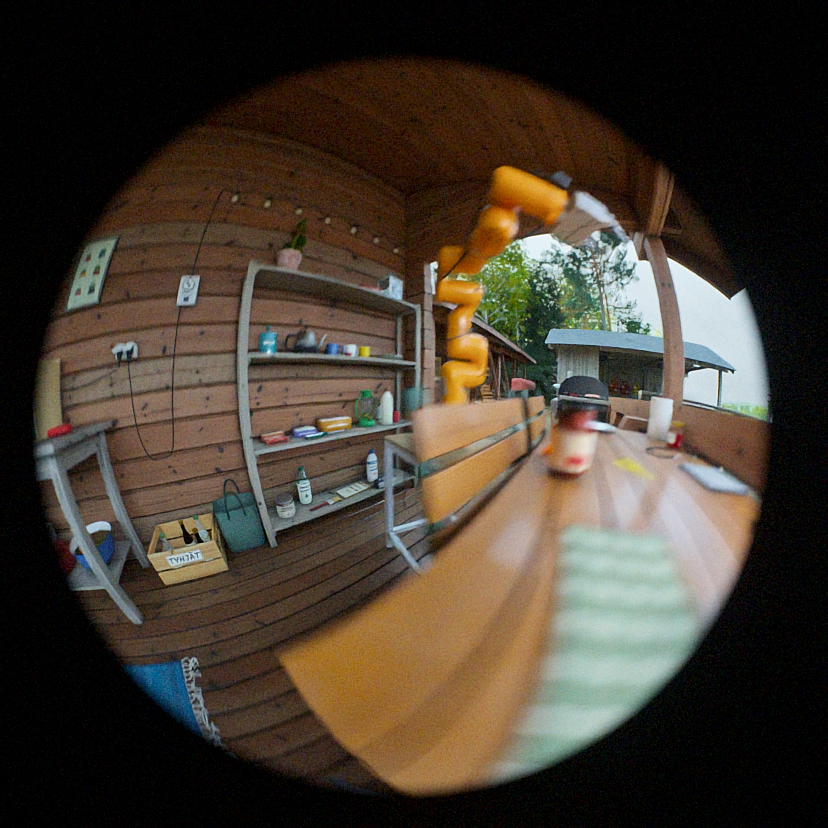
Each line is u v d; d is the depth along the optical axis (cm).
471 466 29.5
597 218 15.1
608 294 865.1
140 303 41.3
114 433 41.7
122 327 36.6
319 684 5.3
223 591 57.0
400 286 142.5
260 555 86.9
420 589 13.1
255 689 22.0
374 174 113.0
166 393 64.5
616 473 28.6
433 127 46.6
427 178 109.3
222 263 69.4
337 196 101.6
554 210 18.9
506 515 22.1
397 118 41.2
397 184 127.1
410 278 164.1
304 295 110.9
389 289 135.5
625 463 32.7
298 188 79.8
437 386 646.3
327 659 7.1
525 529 19.1
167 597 37.3
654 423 50.3
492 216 25.7
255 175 55.4
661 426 46.9
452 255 49.1
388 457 94.1
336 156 83.4
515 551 16.2
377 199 125.6
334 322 130.1
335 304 127.6
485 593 12.2
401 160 88.6
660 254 32.9
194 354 73.8
